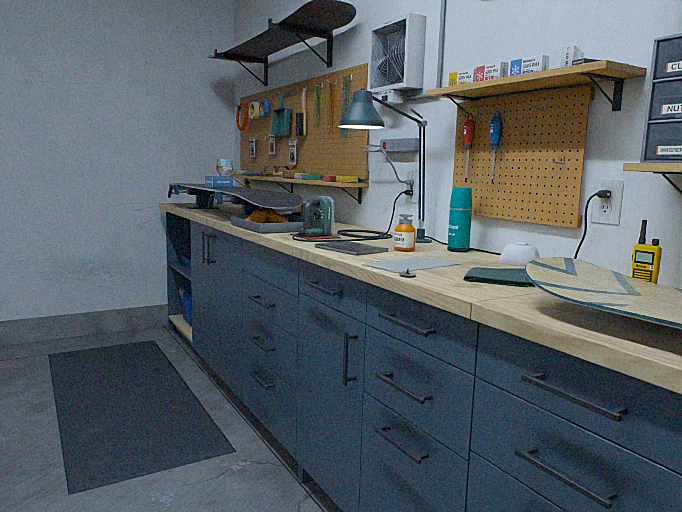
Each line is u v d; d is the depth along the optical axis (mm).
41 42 3234
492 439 1116
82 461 2084
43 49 3244
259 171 3496
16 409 2511
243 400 2437
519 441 1054
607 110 1439
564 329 935
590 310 1072
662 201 1328
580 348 897
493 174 1727
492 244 1820
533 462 973
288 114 2987
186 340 3552
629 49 1379
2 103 3179
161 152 3685
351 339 1585
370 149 2420
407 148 2129
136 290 3735
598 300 931
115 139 3524
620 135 1412
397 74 2145
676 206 1301
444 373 1235
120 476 1993
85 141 3435
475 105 1819
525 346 1028
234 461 2124
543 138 1591
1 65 3149
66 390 2721
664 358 800
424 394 1303
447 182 1995
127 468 2046
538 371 1005
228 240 2494
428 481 1308
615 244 1440
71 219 3460
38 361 3115
